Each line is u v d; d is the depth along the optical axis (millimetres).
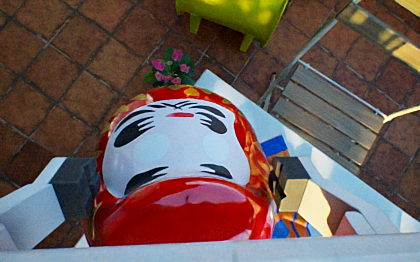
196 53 1245
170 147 104
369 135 827
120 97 1194
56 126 1156
